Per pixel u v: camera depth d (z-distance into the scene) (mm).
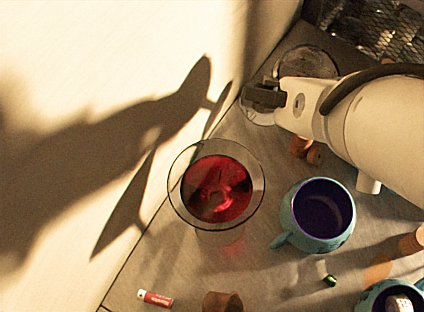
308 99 302
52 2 168
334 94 263
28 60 174
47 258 293
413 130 195
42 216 261
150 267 503
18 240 240
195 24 351
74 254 342
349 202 562
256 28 524
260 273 540
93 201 336
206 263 525
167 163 481
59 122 232
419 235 551
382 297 568
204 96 483
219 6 377
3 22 142
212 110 543
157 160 444
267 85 385
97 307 465
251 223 560
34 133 211
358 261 583
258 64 635
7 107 175
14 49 159
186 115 459
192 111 471
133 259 500
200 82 446
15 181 211
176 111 424
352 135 253
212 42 413
